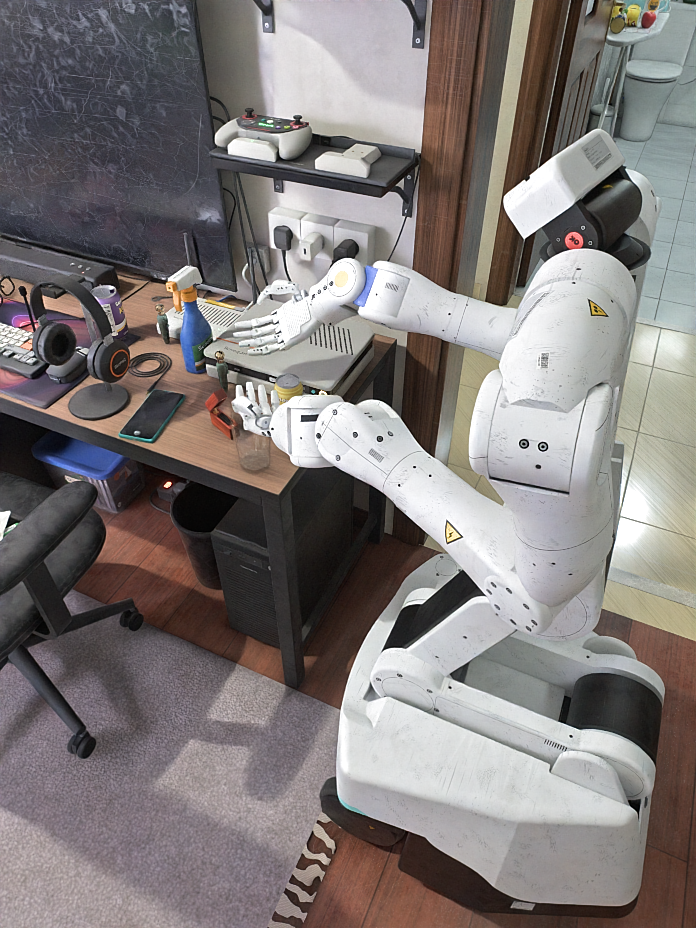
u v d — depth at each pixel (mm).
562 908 1239
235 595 1640
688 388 2585
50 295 1151
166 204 1490
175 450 1249
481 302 1094
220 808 1445
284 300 1631
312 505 1571
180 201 1467
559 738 1117
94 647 1733
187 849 1385
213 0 1246
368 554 1973
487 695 1174
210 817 1431
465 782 1128
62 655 1715
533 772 1141
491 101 1227
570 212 614
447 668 1181
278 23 1222
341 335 1418
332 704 1629
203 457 1235
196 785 1480
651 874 1359
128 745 1545
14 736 1558
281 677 1681
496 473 562
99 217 1605
